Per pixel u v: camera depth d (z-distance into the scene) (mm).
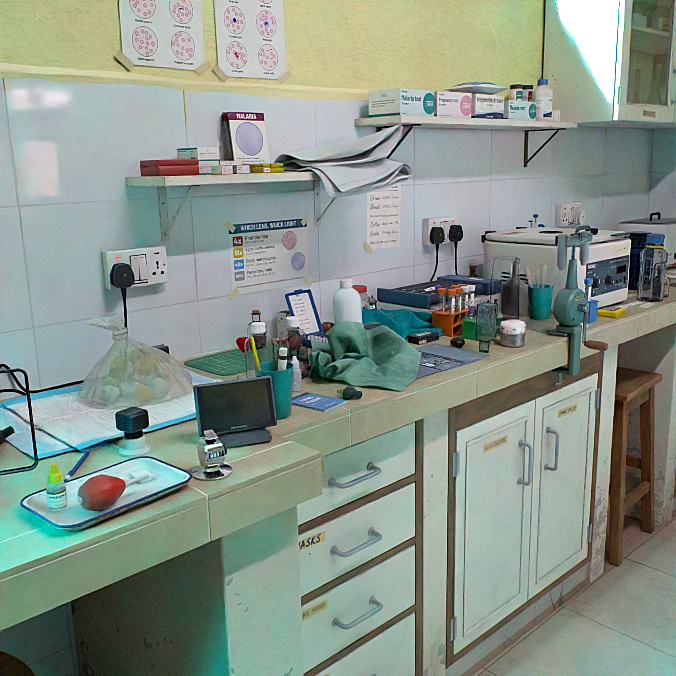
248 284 1919
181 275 1780
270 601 1244
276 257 1970
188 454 1207
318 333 1949
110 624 1546
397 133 1909
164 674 1392
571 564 2268
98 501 984
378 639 1659
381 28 2125
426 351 1803
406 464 1634
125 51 1606
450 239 2411
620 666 1993
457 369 1664
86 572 943
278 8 1863
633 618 2199
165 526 1016
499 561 1970
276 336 2013
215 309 1862
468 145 2461
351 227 2146
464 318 1952
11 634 1620
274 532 1226
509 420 1900
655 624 2168
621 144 3179
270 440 1254
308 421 1349
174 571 1287
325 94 2001
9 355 1527
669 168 3345
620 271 2304
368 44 2099
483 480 1858
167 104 1687
